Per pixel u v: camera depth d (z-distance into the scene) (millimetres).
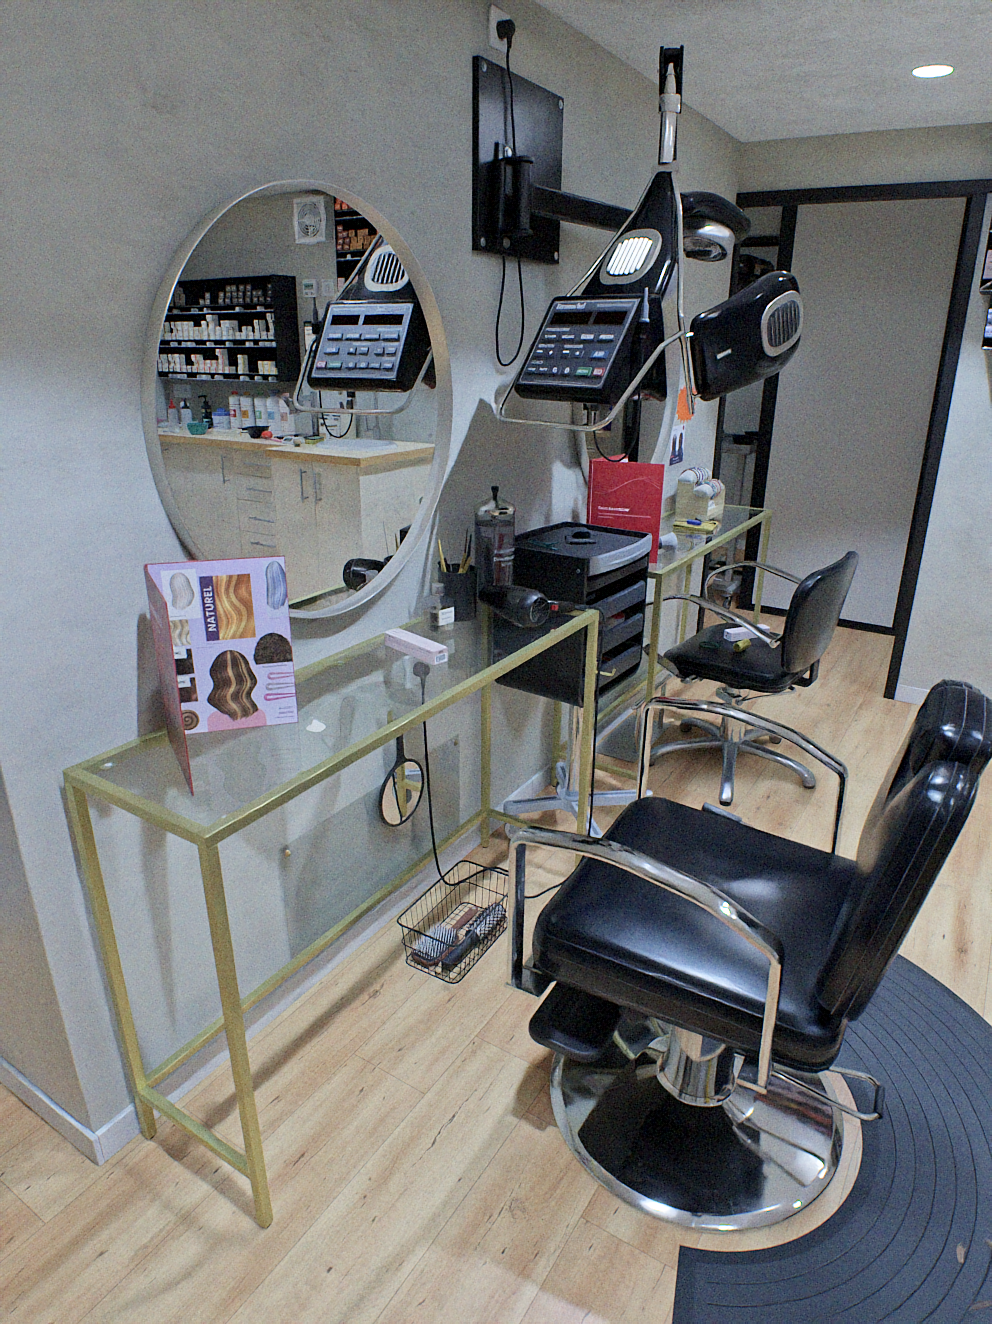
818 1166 1478
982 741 1083
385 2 1511
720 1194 1424
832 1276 1304
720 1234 1383
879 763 2997
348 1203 1431
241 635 1346
